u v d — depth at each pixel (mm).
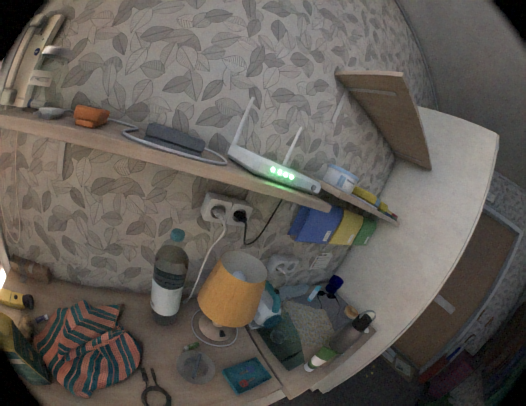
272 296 600
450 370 734
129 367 235
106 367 196
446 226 653
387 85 384
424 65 744
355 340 458
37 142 165
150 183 381
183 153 214
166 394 229
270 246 686
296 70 428
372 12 408
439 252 659
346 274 1065
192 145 236
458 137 614
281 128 494
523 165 497
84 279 350
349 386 1027
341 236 727
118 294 419
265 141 489
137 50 227
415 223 797
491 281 911
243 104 412
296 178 361
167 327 425
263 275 486
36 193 199
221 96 377
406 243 818
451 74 640
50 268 265
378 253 936
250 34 325
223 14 268
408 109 426
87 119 141
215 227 530
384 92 422
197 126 383
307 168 608
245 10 281
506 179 860
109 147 156
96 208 323
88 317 259
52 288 247
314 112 521
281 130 497
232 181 262
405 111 449
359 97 549
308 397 886
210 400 271
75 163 254
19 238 162
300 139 542
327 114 548
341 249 1015
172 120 348
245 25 306
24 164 151
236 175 261
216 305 398
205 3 232
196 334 451
